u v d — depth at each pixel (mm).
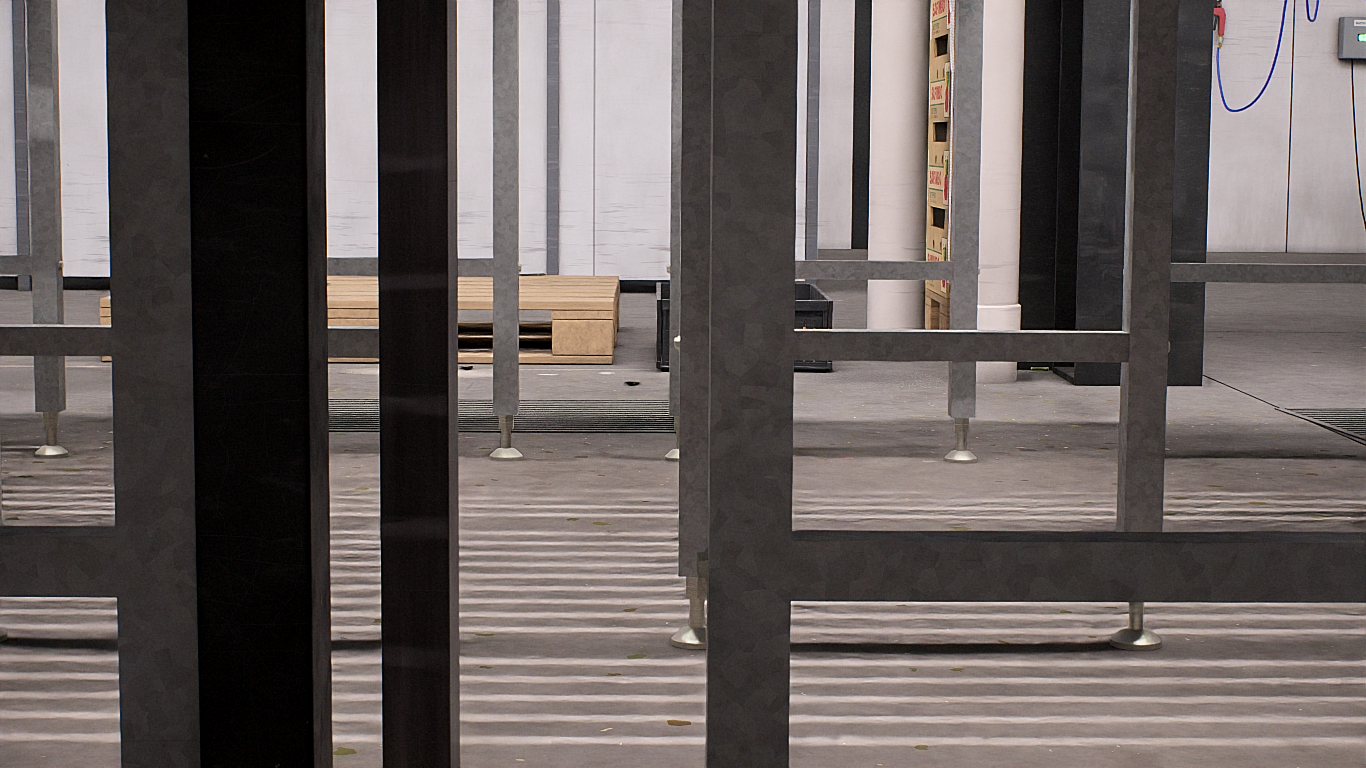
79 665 2222
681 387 2294
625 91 7551
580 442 3894
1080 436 4022
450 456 1622
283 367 949
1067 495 3347
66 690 2121
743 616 1091
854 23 10831
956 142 3621
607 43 7532
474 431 4015
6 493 3288
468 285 5750
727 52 1060
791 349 1076
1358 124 10922
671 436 3982
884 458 3725
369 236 7593
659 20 7526
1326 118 10917
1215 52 10873
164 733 1093
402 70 1579
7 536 1086
